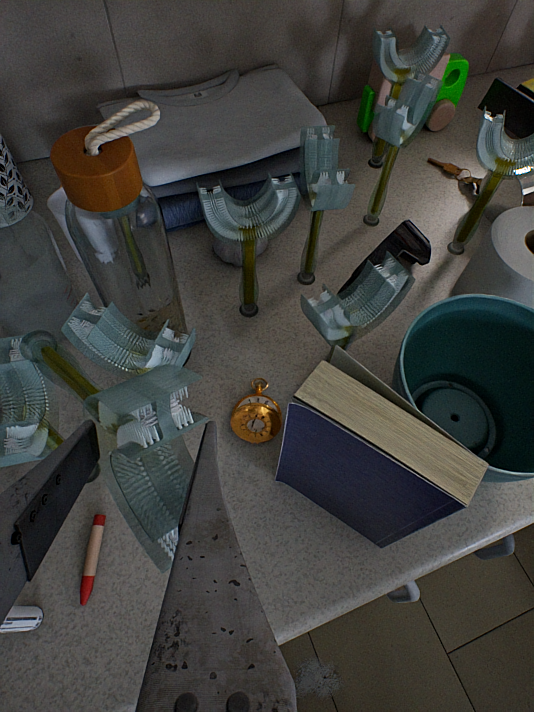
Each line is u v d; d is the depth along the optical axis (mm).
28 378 287
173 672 96
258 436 416
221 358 476
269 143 523
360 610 1158
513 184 547
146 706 90
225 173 533
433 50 521
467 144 682
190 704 90
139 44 545
